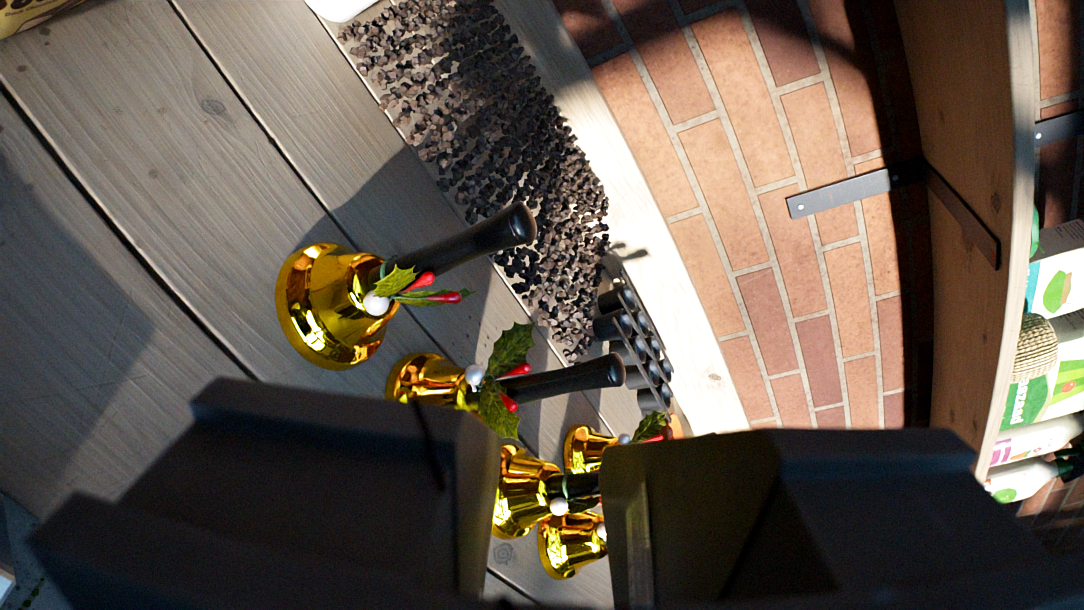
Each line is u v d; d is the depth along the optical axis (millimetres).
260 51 250
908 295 576
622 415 579
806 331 664
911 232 518
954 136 348
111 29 169
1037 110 369
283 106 261
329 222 276
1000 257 324
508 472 332
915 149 451
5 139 127
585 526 372
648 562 72
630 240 611
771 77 454
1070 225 369
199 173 207
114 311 161
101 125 164
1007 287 323
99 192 161
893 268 558
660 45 464
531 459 343
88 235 155
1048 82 346
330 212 280
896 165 467
